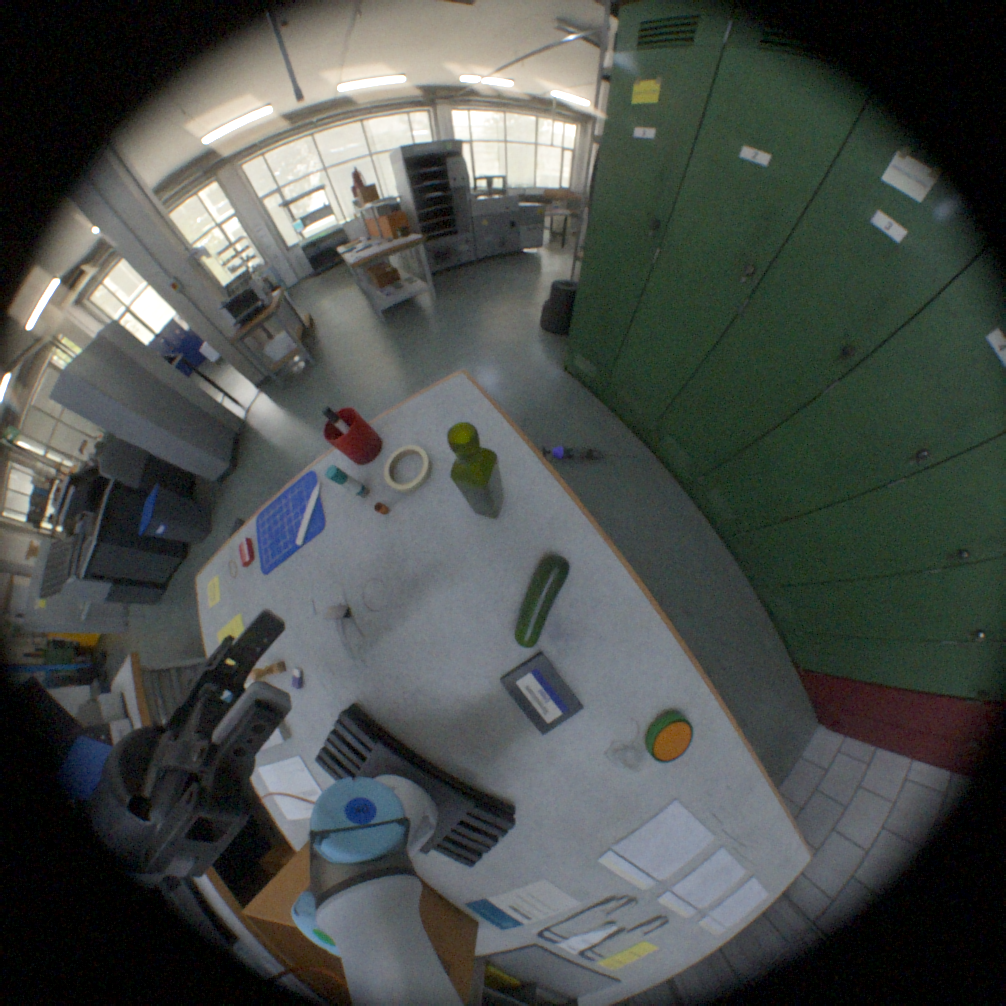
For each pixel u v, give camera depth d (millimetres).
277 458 1343
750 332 460
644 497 1182
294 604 321
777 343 402
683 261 485
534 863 140
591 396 1448
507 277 2283
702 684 264
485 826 161
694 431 905
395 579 347
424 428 455
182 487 1123
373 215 1346
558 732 256
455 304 2001
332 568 350
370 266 2128
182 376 807
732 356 565
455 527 379
